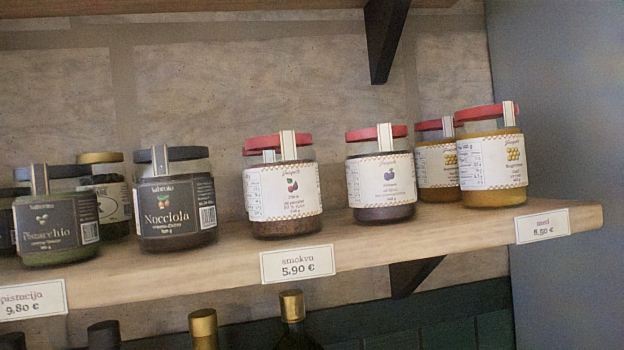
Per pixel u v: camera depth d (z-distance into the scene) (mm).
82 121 524
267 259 319
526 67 553
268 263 319
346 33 603
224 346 546
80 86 525
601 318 464
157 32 547
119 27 537
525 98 561
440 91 628
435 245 350
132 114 539
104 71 531
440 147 513
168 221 341
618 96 417
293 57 585
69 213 330
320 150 590
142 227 346
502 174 410
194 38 557
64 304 288
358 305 586
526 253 591
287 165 359
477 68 643
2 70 505
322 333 574
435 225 360
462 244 356
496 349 641
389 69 574
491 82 647
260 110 573
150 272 302
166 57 548
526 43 548
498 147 410
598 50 435
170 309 542
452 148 511
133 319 532
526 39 547
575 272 499
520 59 563
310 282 583
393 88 616
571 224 380
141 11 531
